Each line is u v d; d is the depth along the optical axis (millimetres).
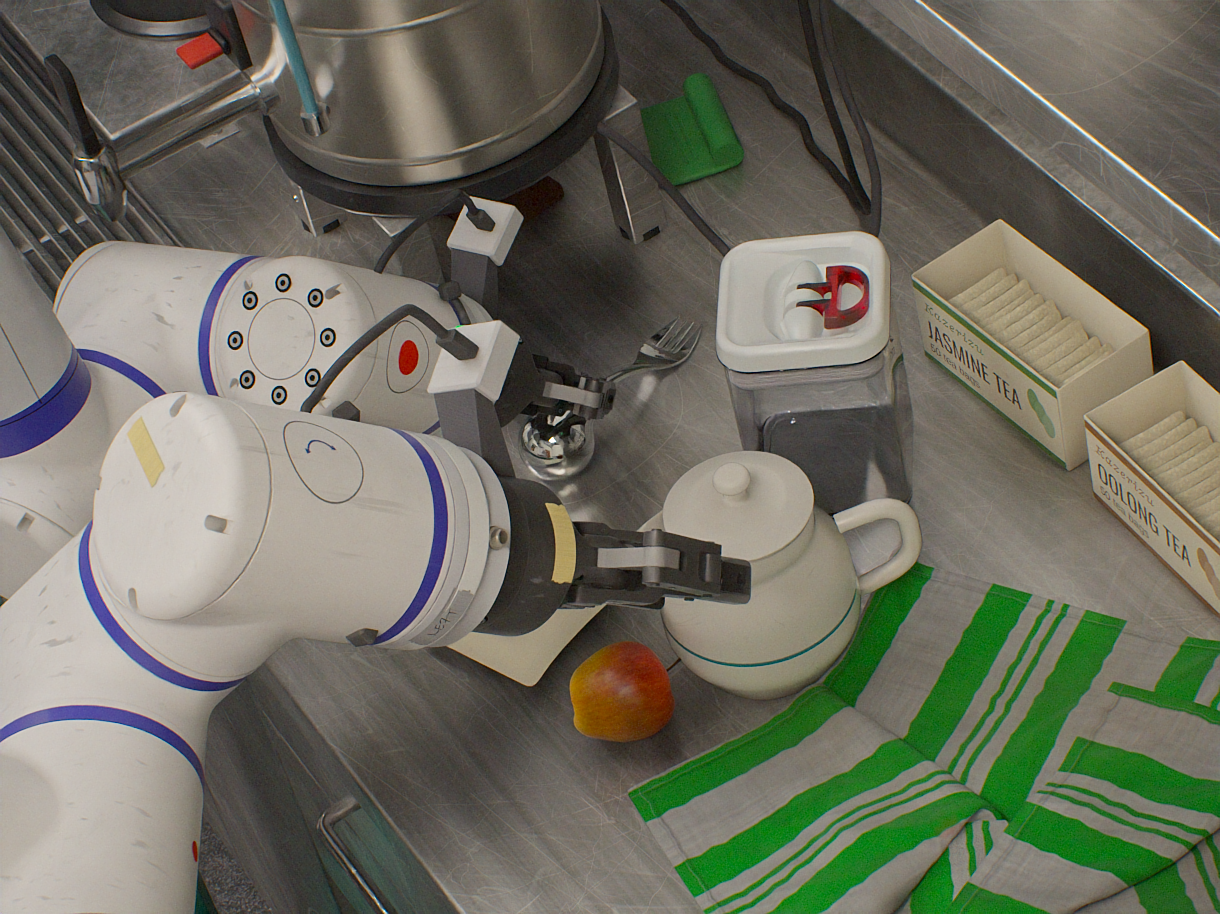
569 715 2195
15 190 2614
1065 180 2300
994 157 2366
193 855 1536
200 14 2692
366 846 2453
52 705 1545
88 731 1533
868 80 2489
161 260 2128
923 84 2408
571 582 1649
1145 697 2109
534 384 2216
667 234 2486
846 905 2030
